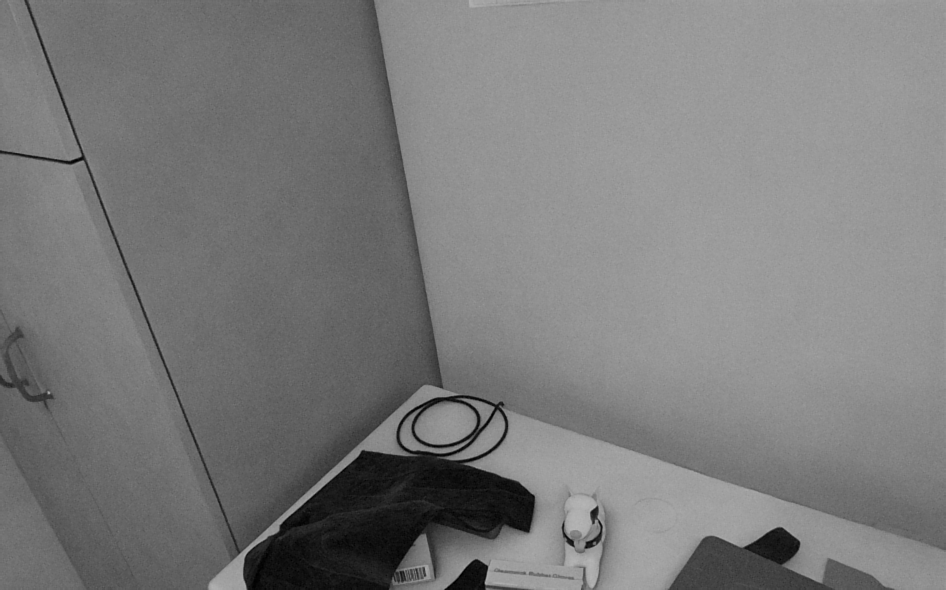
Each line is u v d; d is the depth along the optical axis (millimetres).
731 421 1175
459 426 1286
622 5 965
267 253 1103
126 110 885
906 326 946
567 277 1228
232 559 1160
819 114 889
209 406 1067
